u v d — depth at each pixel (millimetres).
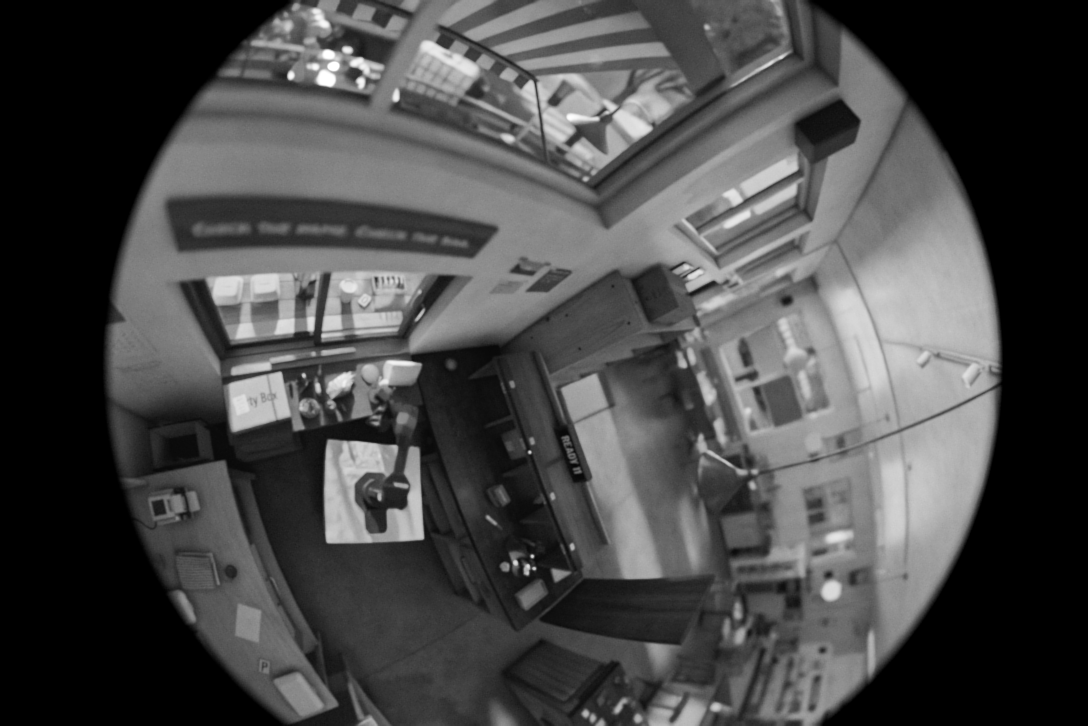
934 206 546
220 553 612
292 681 510
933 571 890
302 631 994
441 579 1963
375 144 454
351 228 571
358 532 1084
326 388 1187
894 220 961
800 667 3627
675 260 1609
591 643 2554
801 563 4309
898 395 1812
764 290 4895
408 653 1497
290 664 579
